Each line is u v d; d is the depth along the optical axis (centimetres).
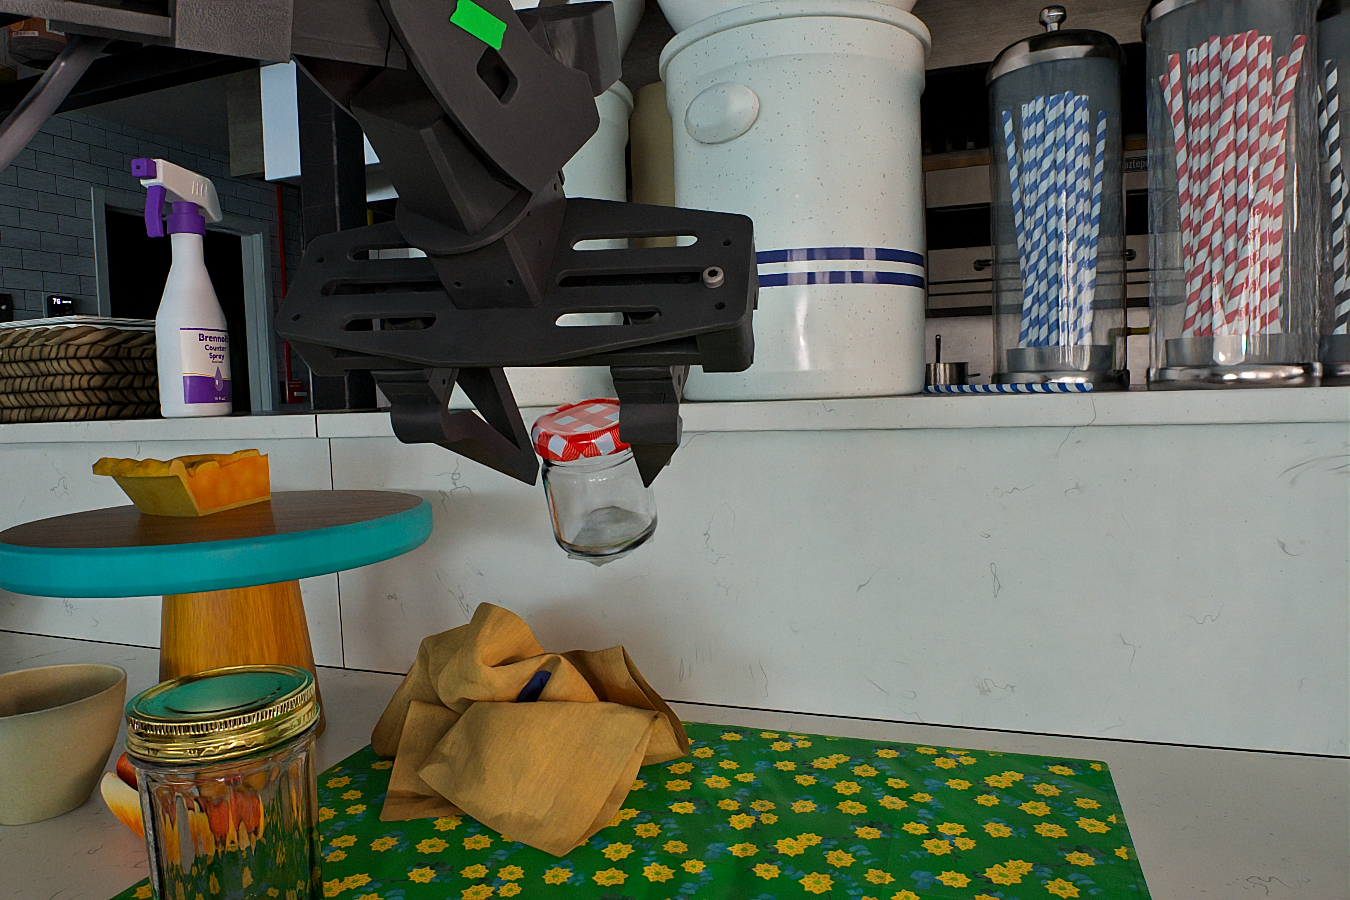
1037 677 55.3
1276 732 50.9
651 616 64.1
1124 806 45.5
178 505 56.1
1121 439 52.7
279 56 15.0
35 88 15.8
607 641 65.5
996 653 56.1
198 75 108.0
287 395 448.5
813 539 59.6
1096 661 54.1
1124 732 53.8
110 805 45.4
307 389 458.7
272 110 106.5
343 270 28.0
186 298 79.3
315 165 73.3
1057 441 53.9
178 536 48.2
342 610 73.8
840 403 56.8
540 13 28.7
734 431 61.0
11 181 320.4
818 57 57.4
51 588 45.0
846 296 58.8
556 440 33.2
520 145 20.6
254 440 75.8
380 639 72.7
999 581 55.7
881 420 56.0
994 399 53.6
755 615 61.4
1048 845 41.9
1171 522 52.1
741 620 61.8
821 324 58.7
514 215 22.8
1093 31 58.9
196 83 322.5
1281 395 48.3
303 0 15.3
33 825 47.1
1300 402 48.0
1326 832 41.7
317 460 73.6
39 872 42.2
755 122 58.7
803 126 57.9
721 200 60.6
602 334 24.6
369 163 102.3
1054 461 54.1
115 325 91.5
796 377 59.2
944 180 292.8
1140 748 52.5
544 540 66.7
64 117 339.9
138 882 41.1
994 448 55.2
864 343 59.3
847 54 57.5
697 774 51.3
